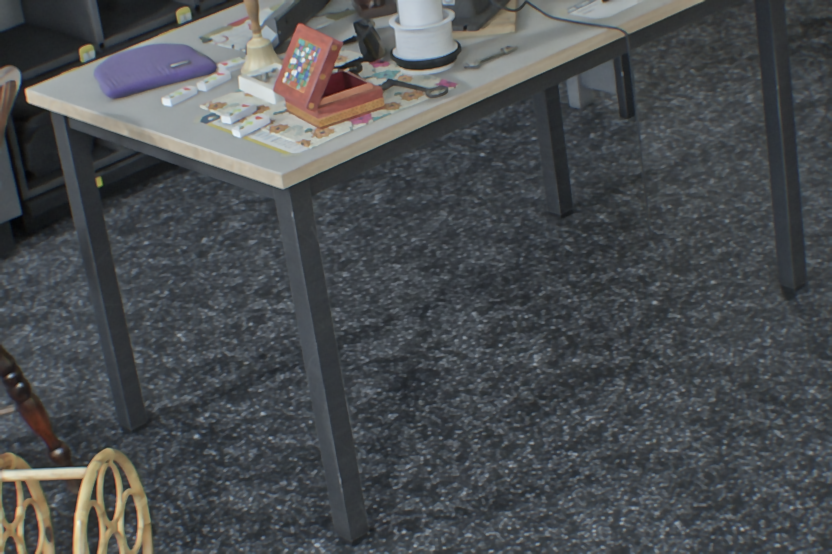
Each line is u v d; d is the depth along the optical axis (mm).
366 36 4197
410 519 4204
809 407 4364
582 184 5473
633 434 4369
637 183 5433
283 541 4196
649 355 4647
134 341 5042
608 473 4252
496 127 5878
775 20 4554
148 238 5548
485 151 5743
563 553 4027
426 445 4444
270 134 3964
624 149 5631
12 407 4342
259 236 5464
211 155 3940
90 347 5046
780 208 4735
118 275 5375
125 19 5781
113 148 5783
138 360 4955
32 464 4595
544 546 4057
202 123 4062
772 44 4571
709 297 4843
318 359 3984
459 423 4504
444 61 4113
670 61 6135
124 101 4225
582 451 4338
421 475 4343
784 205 4723
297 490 4357
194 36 4508
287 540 4197
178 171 5914
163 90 4248
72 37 5712
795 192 4723
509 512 4177
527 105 5987
